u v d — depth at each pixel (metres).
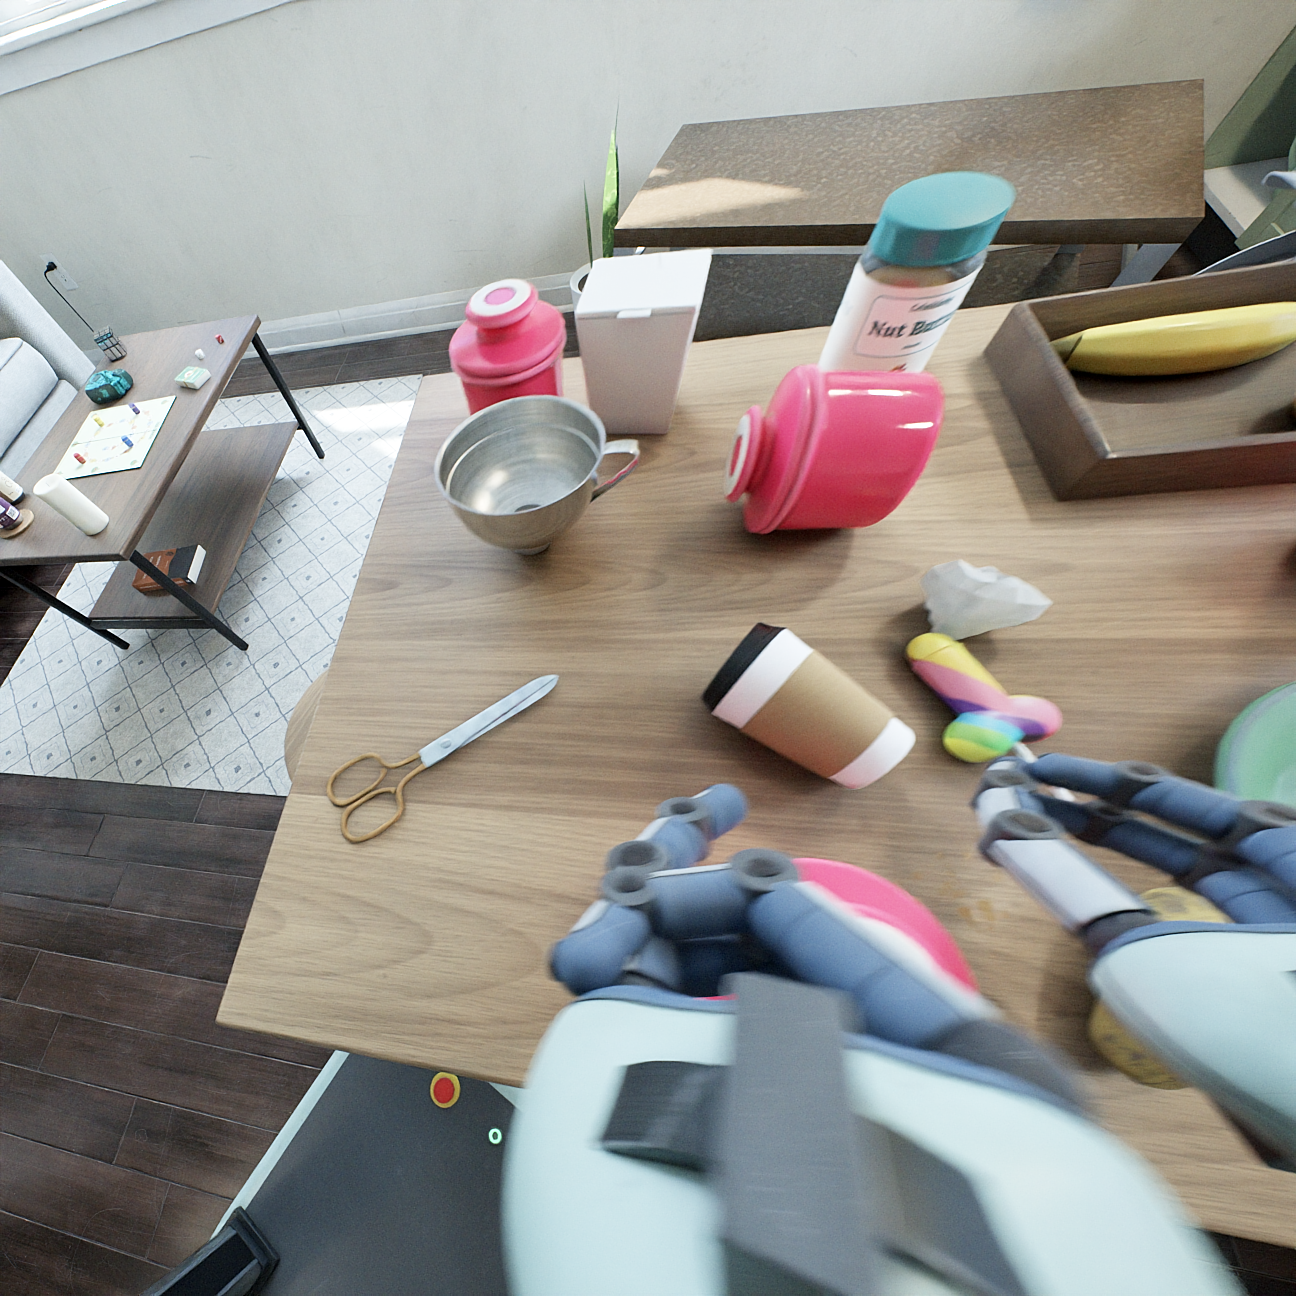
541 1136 0.073
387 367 1.952
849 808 0.278
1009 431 0.362
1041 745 0.273
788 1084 0.050
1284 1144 0.116
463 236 1.728
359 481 1.684
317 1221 0.654
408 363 1.936
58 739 1.451
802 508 0.312
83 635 1.621
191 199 1.726
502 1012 0.268
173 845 1.238
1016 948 0.239
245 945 0.310
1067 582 0.308
